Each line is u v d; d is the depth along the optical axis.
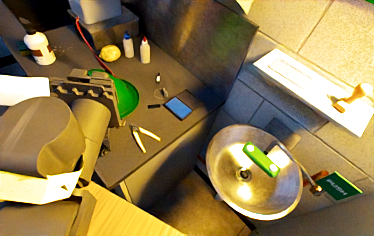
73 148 0.194
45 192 0.179
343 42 0.501
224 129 0.698
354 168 0.647
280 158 0.700
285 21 0.574
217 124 1.080
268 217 0.547
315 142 0.702
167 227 0.576
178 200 1.497
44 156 0.164
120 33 1.032
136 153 0.714
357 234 0.559
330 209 0.777
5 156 0.154
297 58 0.602
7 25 1.028
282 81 0.540
